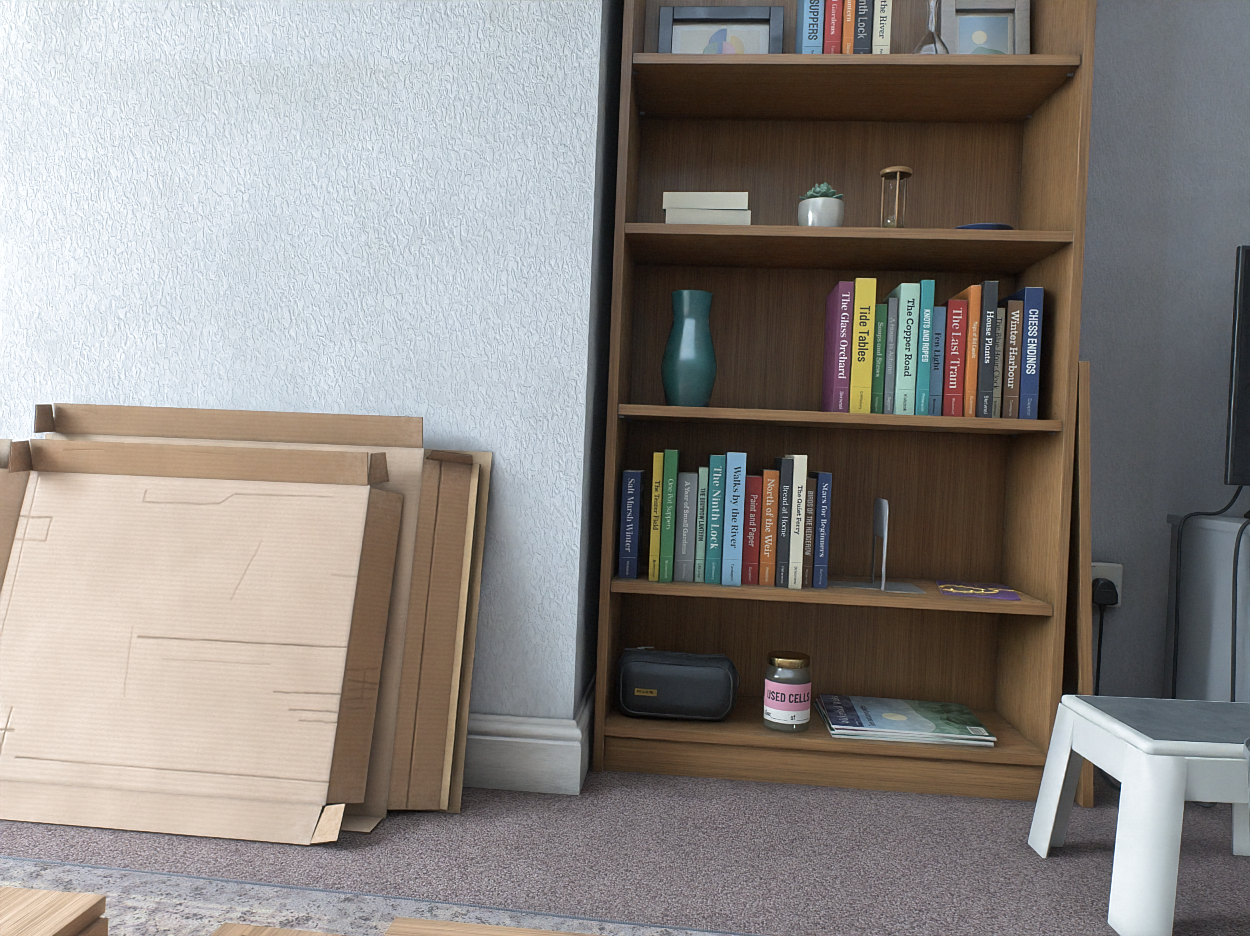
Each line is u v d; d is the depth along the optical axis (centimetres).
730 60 154.7
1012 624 170.4
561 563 148.7
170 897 108.0
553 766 147.5
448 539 144.8
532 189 148.2
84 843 122.8
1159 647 177.5
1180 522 163.4
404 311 150.4
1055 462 153.3
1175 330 176.3
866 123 178.5
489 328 149.2
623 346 163.8
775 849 129.9
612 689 172.0
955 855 130.4
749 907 112.9
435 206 149.6
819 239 155.4
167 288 153.9
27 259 156.1
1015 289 176.5
